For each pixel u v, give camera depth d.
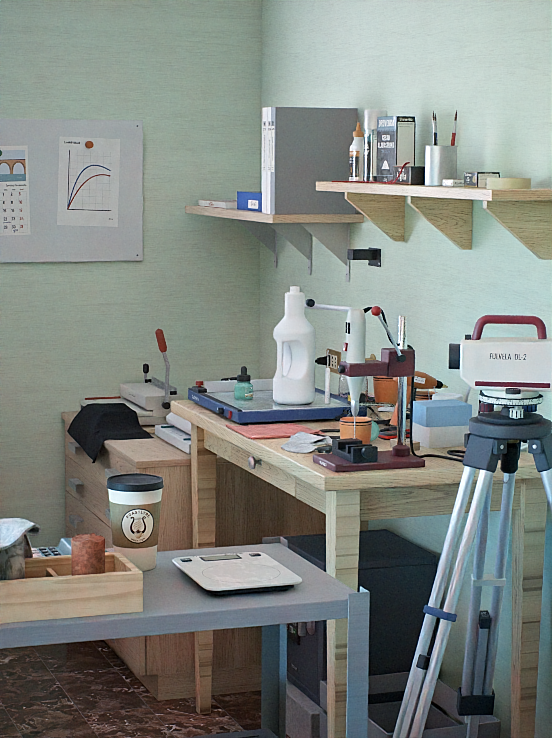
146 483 2.744
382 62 4.896
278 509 5.022
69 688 5.076
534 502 3.920
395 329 4.877
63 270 5.744
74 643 5.547
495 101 4.237
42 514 5.823
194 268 5.899
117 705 4.923
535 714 4.001
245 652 5.042
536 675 3.986
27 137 5.635
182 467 4.905
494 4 4.222
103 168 5.735
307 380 4.450
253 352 6.010
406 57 4.736
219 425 4.385
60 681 5.143
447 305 4.543
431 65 4.583
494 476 3.825
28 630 2.418
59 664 5.315
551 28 3.954
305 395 4.452
